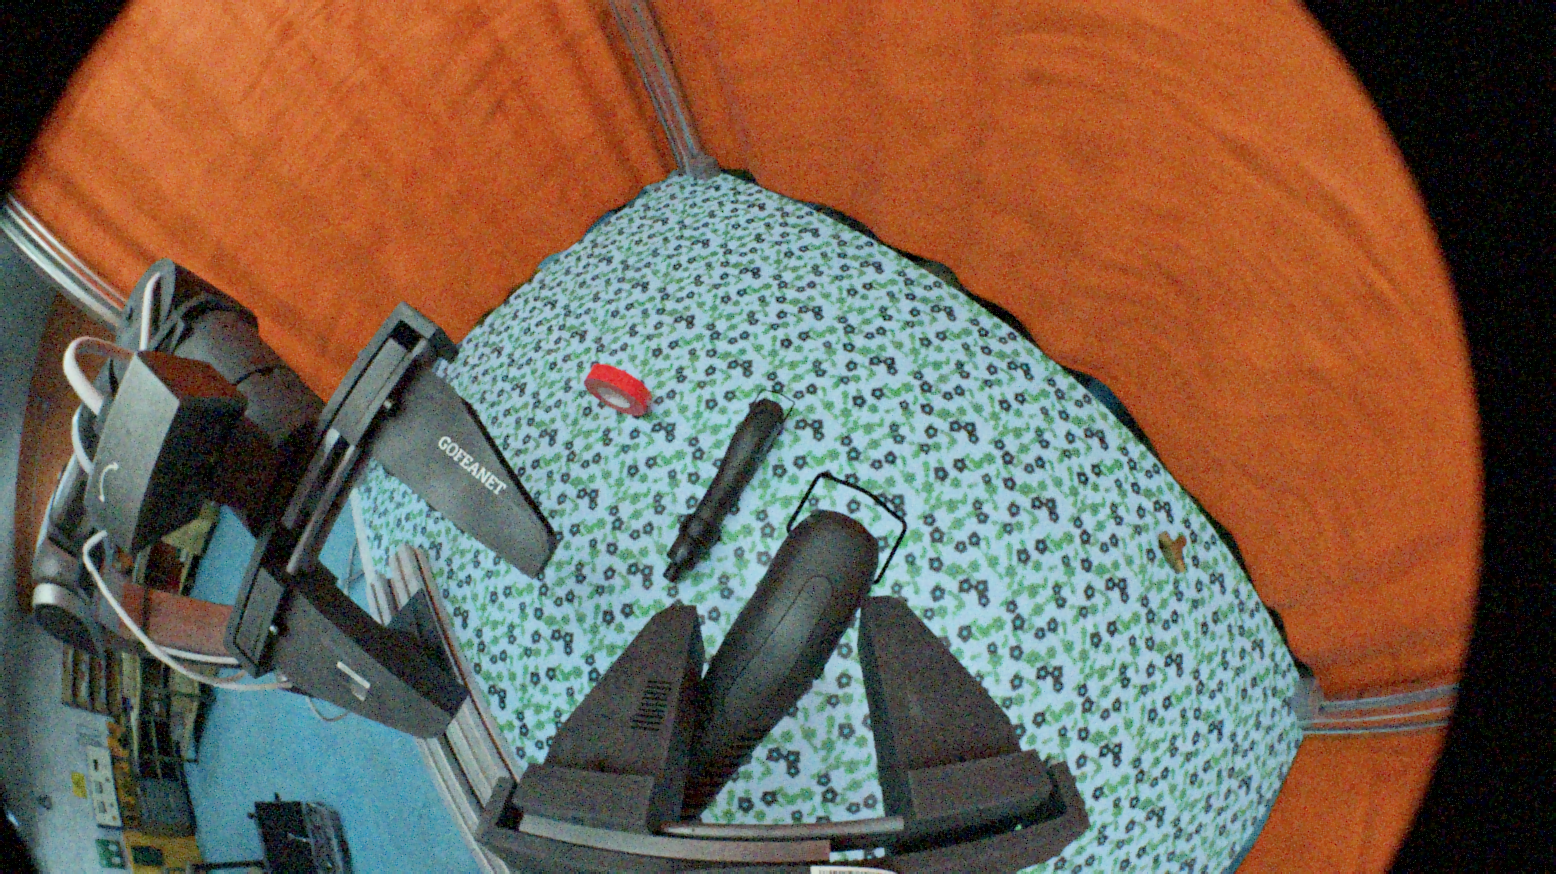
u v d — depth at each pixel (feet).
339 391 0.367
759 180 1.989
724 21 1.115
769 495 1.431
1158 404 0.988
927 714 0.333
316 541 0.394
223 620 0.721
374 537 1.923
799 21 0.973
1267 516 0.677
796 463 1.443
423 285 1.855
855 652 1.200
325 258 1.400
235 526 8.068
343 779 4.331
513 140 1.576
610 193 2.181
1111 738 0.862
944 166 1.144
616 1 1.144
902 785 0.280
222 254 0.937
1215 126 0.267
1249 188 0.291
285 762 4.786
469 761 1.244
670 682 0.411
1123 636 0.954
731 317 1.726
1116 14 0.247
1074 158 0.702
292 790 4.548
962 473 1.280
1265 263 0.359
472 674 1.491
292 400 0.343
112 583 0.373
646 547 1.484
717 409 1.592
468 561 1.679
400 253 1.651
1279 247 0.292
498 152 1.587
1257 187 0.265
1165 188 0.516
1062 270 1.020
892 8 0.689
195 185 0.618
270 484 0.310
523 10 1.057
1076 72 0.482
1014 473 1.229
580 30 1.298
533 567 0.416
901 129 1.112
